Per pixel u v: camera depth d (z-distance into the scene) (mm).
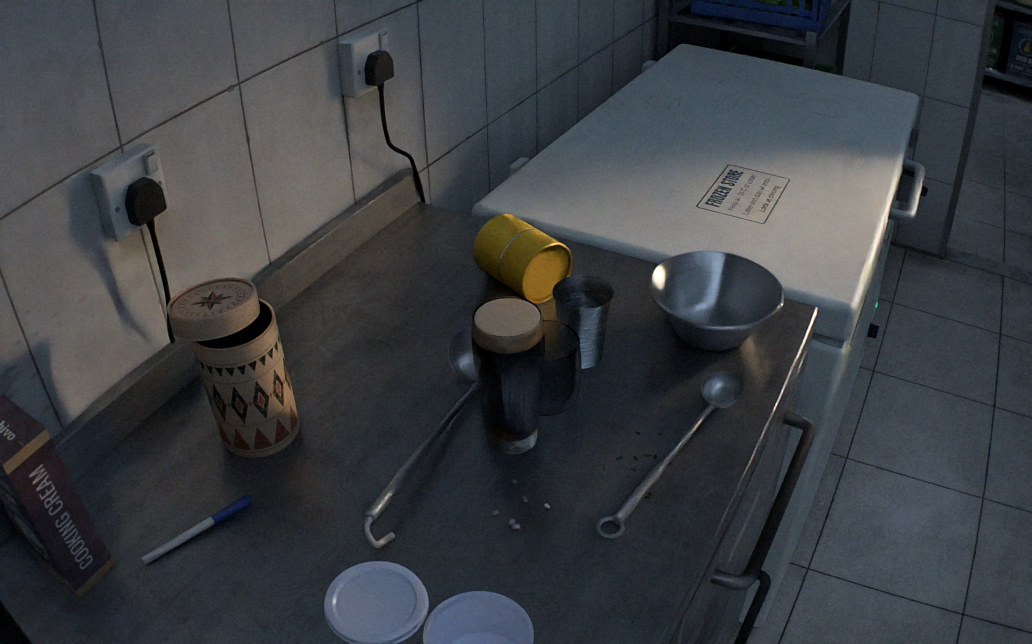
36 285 813
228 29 975
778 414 1071
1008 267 2894
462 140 1564
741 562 1220
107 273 908
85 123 820
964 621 1669
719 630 1271
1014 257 2958
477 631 755
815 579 1811
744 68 2029
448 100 1483
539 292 1185
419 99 1402
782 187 1497
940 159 2761
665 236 1353
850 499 2009
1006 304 2698
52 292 837
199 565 806
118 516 853
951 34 2512
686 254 1168
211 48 960
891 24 2603
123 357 962
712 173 1539
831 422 1540
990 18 2410
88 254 874
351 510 881
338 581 793
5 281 772
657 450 957
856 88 1947
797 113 1794
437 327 1149
